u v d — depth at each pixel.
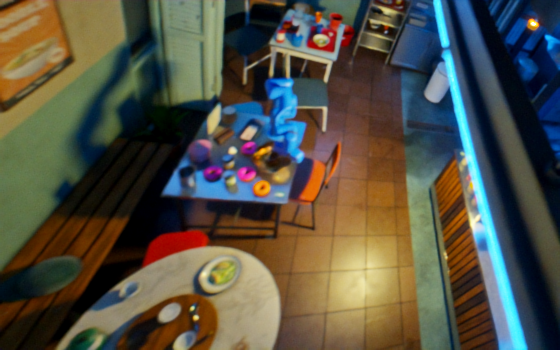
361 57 4.363
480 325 1.831
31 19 0.938
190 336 1.046
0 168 0.938
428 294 2.342
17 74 0.931
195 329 1.072
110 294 1.020
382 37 4.245
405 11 4.208
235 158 1.776
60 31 1.077
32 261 1.074
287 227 2.173
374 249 2.422
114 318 0.979
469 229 2.289
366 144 3.270
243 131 1.941
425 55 4.584
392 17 4.343
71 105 1.233
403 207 2.907
